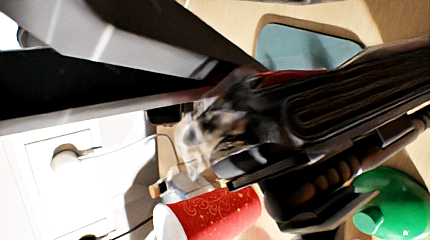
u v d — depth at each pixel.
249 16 0.277
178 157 0.488
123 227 0.608
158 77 0.076
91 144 0.428
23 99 0.064
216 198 0.309
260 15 0.265
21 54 0.067
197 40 0.063
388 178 0.194
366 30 0.194
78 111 0.069
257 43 0.273
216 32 0.071
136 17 0.050
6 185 0.447
